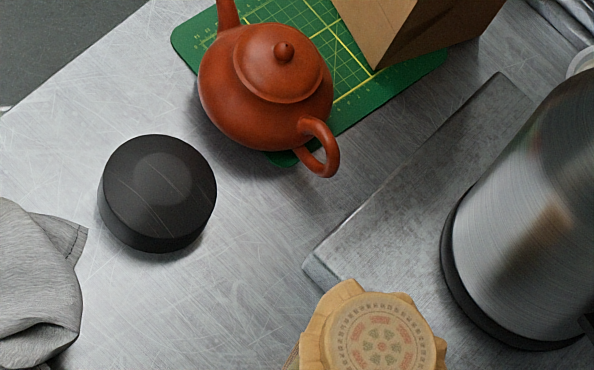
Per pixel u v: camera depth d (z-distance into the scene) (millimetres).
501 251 924
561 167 845
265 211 1043
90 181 1038
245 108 1021
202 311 1006
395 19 1043
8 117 1053
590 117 828
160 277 1013
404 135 1081
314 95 1025
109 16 2167
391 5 1042
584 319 927
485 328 981
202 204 1008
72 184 1036
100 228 1024
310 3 1117
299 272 1026
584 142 830
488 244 936
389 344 901
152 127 1061
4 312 956
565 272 886
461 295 983
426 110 1092
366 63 1100
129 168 1010
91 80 1072
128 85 1074
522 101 1069
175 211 1000
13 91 2098
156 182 1003
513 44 1126
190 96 1075
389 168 1068
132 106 1067
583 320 928
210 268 1020
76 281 975
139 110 1066
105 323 996
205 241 1028
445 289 998
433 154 1042
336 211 1048
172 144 1025
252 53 1014
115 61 1081
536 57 1124
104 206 1014
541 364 982
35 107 1058
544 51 1127
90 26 2156
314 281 1021
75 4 2169
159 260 1019
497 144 1051
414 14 1030
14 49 2127
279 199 1048
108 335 992
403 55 1093
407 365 897
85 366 981
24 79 2108
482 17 1094
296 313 1013
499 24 1133
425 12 1039
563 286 899
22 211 990
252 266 1024
